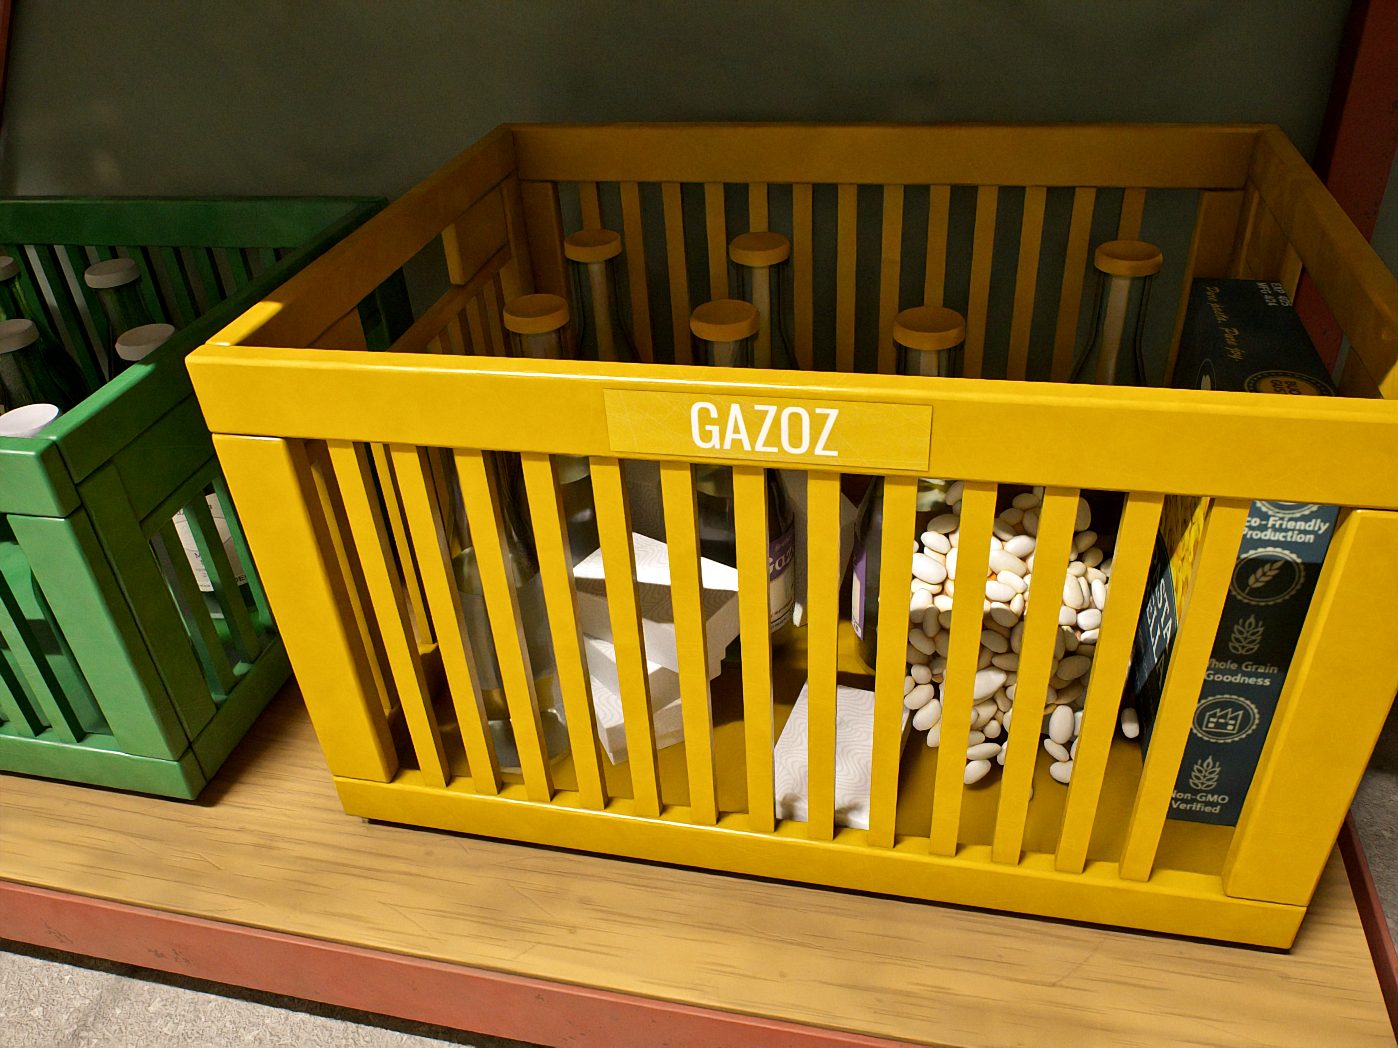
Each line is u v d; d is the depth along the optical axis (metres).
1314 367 0.397
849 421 0.329
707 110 0.642
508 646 0.420
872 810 0.427
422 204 0.505
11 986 0.610
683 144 0.582
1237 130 0.520
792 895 0.465
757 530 0.363
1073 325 0.594
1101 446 0.316
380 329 0.658
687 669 0.406
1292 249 0.461
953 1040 0.407
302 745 0.556
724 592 0.491
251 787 0.534
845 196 0.582
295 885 0.484
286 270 0.553
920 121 0.619
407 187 0.712
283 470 0.391
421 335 0.519
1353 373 0.374
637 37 0.627
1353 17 0.530
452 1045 0.567
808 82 0.620
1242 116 0.581
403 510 0.518
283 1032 0.578
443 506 0.569
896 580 0.362
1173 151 0.531
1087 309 0.659
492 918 0.464
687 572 0.380
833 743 0.411
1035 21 0.577
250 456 0.390
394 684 0.522
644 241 0.626
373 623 0.498
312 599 0.425
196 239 0.677
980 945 0.439
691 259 0.697
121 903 0.484
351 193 0.723
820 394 0.326
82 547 0.434
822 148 0.568
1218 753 0.443
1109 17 0.568
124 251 0.789
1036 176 0.552
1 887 0.495
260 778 0.539
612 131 0.587
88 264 0.715
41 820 0.524
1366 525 0.311
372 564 0.411
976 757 0.478
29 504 0.423
